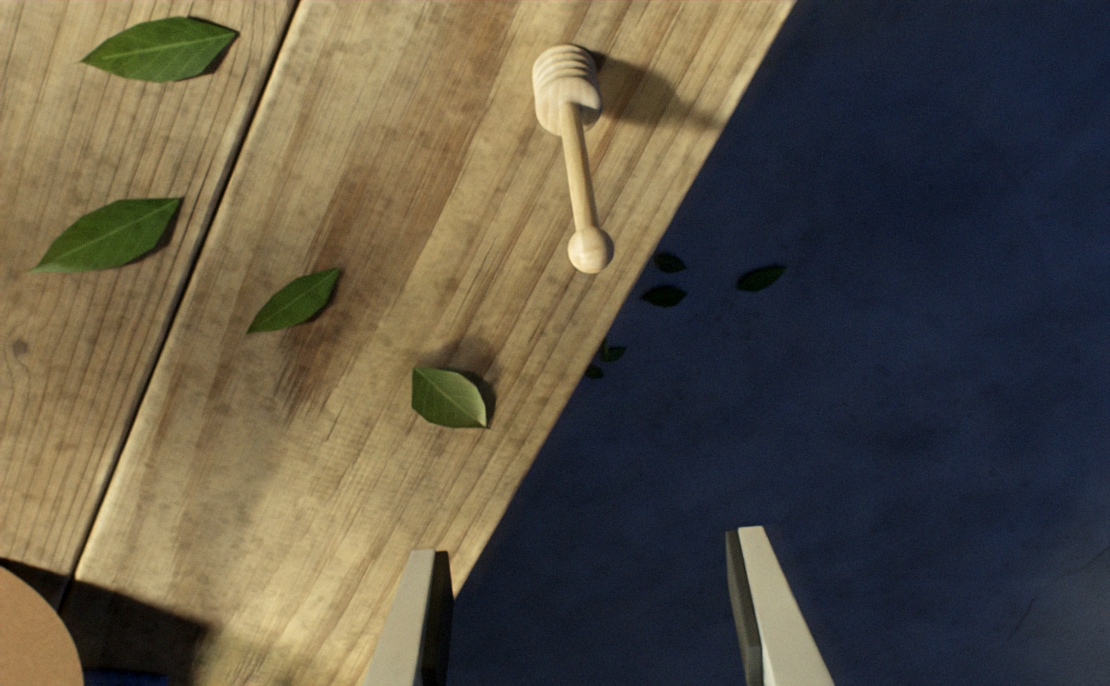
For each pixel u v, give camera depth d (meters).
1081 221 1.636
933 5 1.490
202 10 0.496
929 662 1.996
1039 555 1.902
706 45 0.513
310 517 0.616
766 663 0.221
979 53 1.521
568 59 0.503
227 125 0.519
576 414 1.739
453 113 0.522
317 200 0.537
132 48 0.499
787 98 1.536
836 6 1.484
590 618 1.917
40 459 0.592
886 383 1.741
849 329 1.696
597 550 1.855
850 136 1.563
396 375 0.580
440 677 0.233
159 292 0.554
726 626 1.939
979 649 1.988
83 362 0.569
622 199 0.544
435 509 0.618
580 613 1.911
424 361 0.577
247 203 0.536
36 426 0.584
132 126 0.517
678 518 1.834
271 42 0.504
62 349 0.565
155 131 0.519
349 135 0.524
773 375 1.725
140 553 0.622
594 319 0.571
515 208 0.543
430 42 0.507
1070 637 1.986
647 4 0.504
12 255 0.542
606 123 0.527
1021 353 1.728
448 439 0.599
